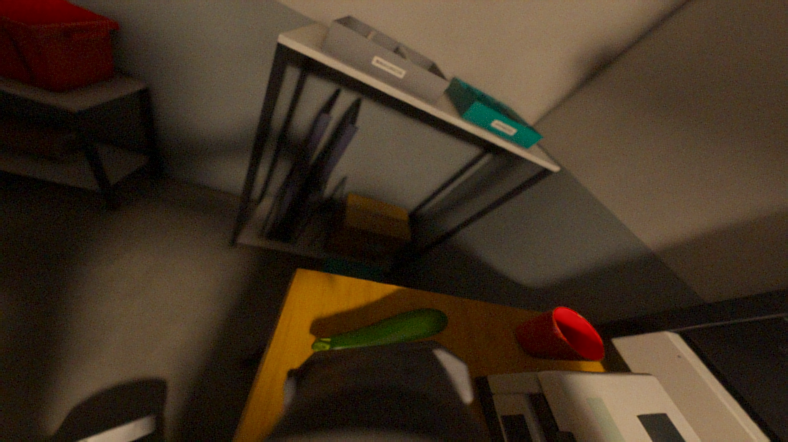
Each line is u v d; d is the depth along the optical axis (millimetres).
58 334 806
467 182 1346
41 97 718
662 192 612
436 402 84
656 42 785
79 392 743
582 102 928
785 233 440
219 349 954
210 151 1238
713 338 429
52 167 1014
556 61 899
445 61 902
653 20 801
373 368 104
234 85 976
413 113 1066
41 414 689
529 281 807
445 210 1414
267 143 1196
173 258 1108
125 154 1200
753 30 595
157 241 1129
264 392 271
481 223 1115
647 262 580
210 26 822
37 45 643
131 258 1040
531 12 786
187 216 1273
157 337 902
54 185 1110
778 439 370
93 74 821
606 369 537
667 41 757
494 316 504
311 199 1036
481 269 1001
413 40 850
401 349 181
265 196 1491
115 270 988
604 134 802
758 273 446
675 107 665
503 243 962
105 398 756
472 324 465
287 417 84
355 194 1490
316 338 332
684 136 622
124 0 769
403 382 94
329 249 1399
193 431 784
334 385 95
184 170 1342
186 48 874
